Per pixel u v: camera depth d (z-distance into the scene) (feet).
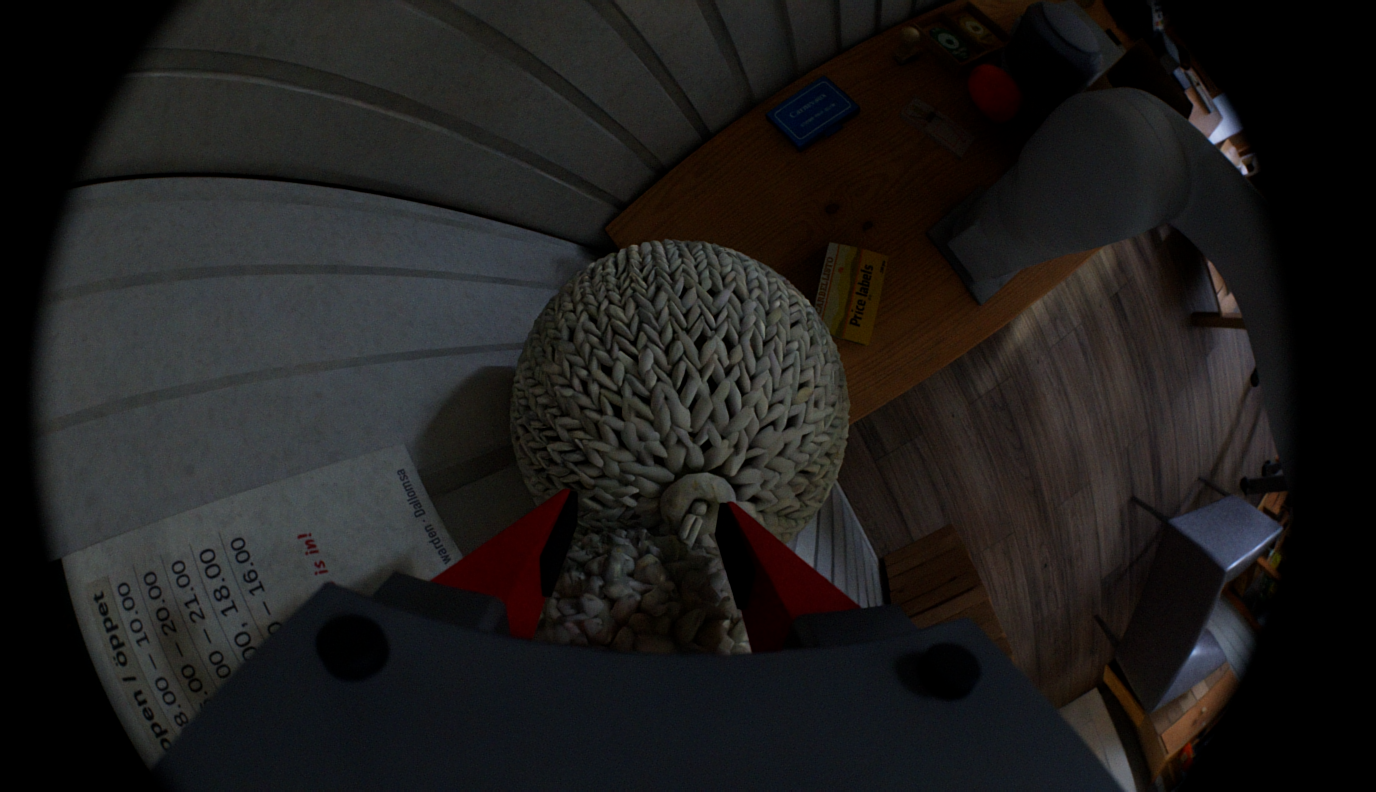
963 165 1.056
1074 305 2.663
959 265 1.147
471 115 0.804
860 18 0.939
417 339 0.775
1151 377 2.118
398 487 0.569
